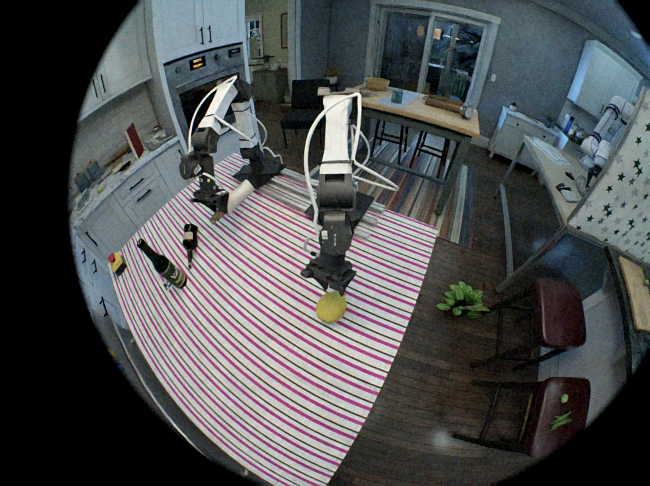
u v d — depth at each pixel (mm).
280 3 2698
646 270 458
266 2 2720
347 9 2553
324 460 199
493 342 1070
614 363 319
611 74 1278
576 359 614
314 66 3070
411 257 662
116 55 386
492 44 2169
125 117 797
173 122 993
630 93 1205
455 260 1577
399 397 823
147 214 961
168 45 669
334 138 405
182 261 508
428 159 2675
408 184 2233
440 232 1778
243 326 422
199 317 398
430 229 759
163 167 1035
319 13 2481
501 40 2083
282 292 522
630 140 404
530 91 2342
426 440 605
